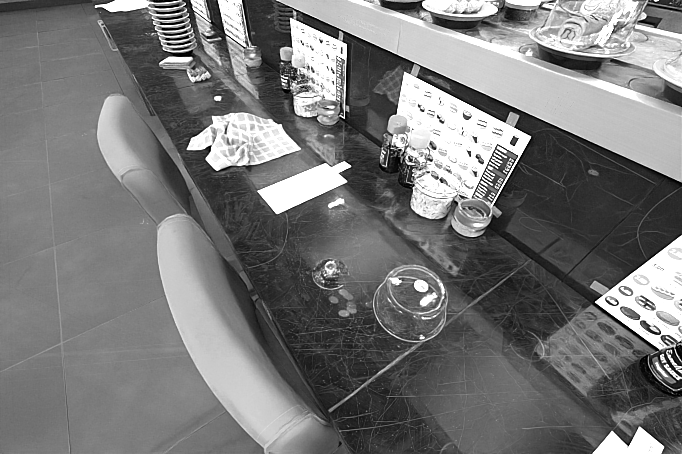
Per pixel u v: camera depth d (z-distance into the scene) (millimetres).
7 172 1972
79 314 1319
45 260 1509
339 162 858
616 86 430
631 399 461
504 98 542
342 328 531
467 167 680
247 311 671
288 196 757
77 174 1966
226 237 675
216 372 379
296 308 555
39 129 2330
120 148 704
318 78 1040
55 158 2080
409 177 752
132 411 1077
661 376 454
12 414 1066
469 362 495
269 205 737
